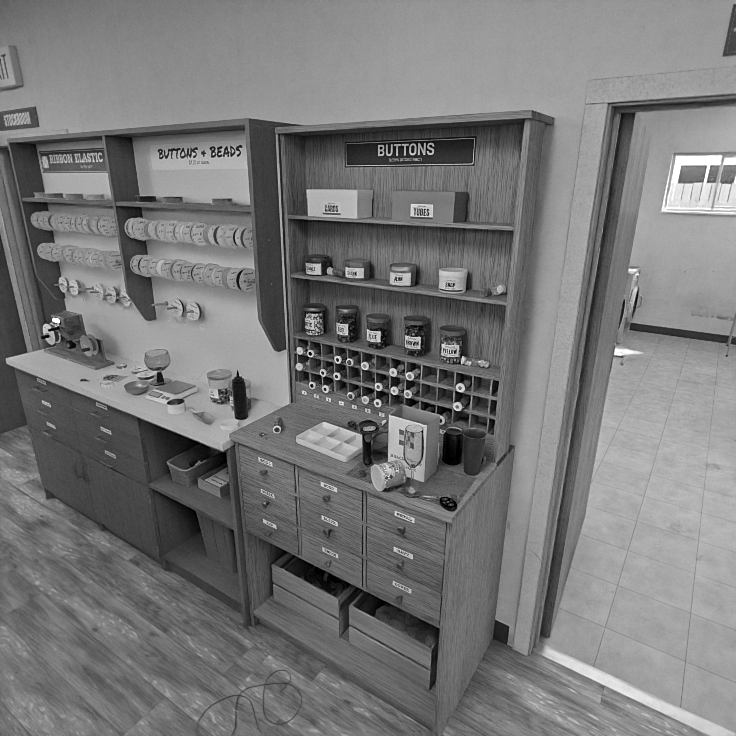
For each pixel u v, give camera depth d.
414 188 1.758
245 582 2.208
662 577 2.571
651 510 3.093
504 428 1.750
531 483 1.920
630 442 3.895
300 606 2.204
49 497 3.191
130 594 2.459
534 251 1.680
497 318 1.723
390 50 1.759
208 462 2.442
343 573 1.833
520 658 2.134
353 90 1.877
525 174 1.437
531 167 1.465
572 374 1.736
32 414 2.937
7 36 3.003
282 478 1.875
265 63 2.057
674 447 3.823
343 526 1.764
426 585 1.627
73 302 3.006
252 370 2.291
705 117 5.779
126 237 2.374
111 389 2.435
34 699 1.961
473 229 1.683
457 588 1.659
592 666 2.100
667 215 6.236
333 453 1.770
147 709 1.925
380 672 1.973
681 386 4.956
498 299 1.601
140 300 2.494
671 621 2.315
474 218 1.671
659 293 6.514
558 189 1.588
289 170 1.913
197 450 2.548
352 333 1.995
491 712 1.917
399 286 1.782
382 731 1.850
